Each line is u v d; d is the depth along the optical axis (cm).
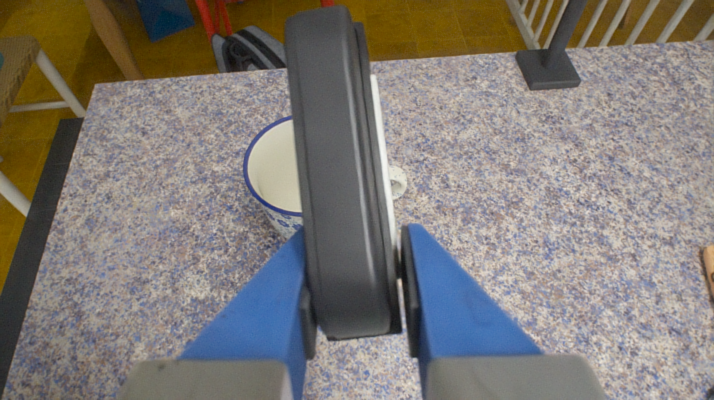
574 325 36.1
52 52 179.7
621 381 33.8
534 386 6.8
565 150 46.0
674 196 42.9
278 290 9.7
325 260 9.4
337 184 9.6
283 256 10.8
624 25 184.2
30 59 110.6
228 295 37.7
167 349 35.3
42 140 154.1
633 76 52.0
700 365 34.3
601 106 49.4
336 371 34.3
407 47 179.4
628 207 42.2
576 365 7.1
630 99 50.0
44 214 42.5
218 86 51.3
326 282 9.4
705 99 50.0
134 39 183.5
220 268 39.1
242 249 40.0
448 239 40.5
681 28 186.3
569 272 38.7
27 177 145.5
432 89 50.9
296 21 10.4
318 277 9.5
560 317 36.5
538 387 6.8
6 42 112.2
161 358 34.9
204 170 44.8
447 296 9.3
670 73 52.3
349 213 9.5
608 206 42.3
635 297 37.4
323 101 9.8
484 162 45.2
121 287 38.1
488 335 8.2
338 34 10.0
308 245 9.6
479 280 38.3
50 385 33.8
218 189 43.6
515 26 186.6
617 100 49.9
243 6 195.0
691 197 42.8
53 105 130.9
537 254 39.6
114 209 42.4
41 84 169.5
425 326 8.6
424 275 9.9
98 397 33.3
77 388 33.7
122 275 38.7
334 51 9.9
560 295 37.5
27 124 158.3
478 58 53.7
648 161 45.2
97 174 44.7
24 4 198.1
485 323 8.5
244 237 40.7
